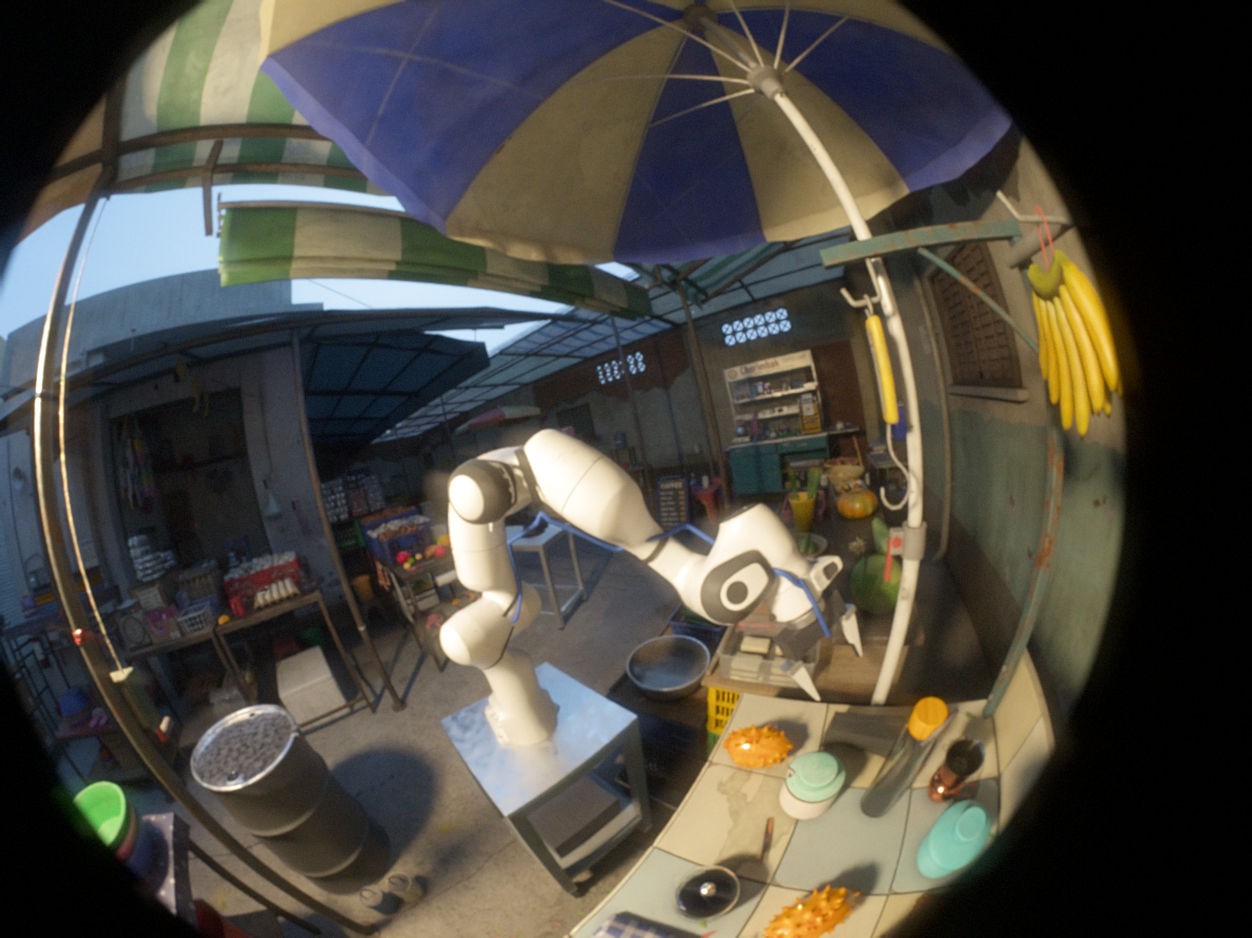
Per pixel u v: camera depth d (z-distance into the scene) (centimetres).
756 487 378.7
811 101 36.5
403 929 30.9
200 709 102.6
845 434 387.9
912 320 142.0
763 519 39.9
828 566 36.6
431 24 20.1
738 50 23.9
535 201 76.7
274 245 58.4
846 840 14.2
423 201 60.5
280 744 60.4
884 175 44.3
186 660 160.7
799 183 66.8
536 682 67.4
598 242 101.0
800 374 421.7
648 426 641.3
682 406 581.8
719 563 40.1
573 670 187.4
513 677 62.9
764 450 362.8
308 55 14.6
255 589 163.5
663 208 89.4
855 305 29.6
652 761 96.1
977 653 53.7
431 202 62.5
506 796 48.2
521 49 32.2
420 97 34.4
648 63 40.5
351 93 25.9
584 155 67.4
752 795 31.7
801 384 349.1
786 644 36.0
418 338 378.8
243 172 42.6
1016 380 37.0
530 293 144.5
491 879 59.0
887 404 28.8
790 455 386.3
